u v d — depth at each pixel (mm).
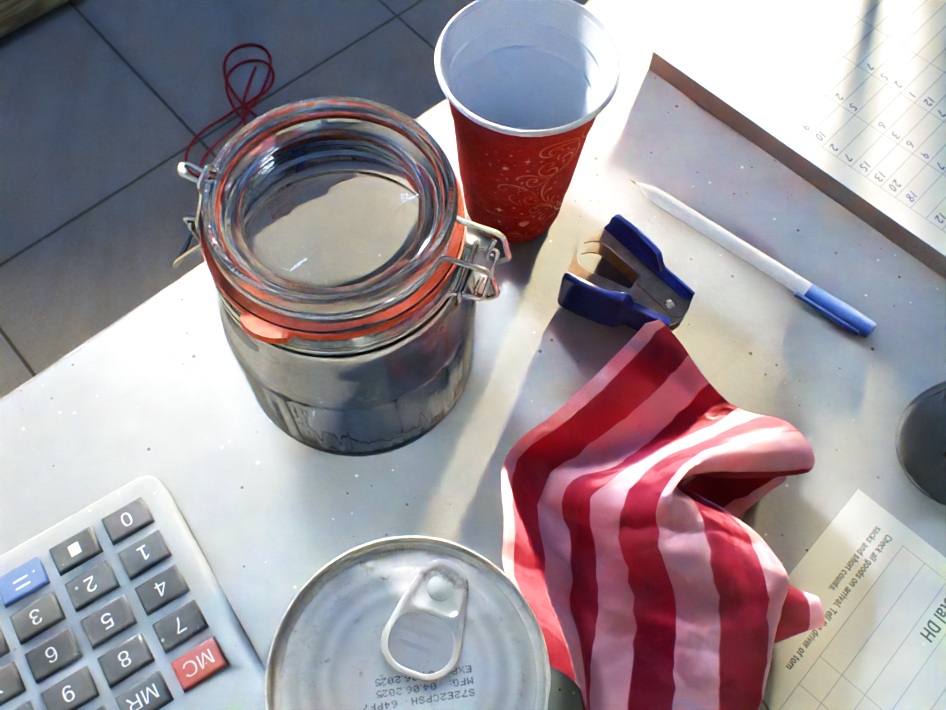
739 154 504
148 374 443
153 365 445
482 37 415
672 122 513
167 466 424
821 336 457
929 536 414
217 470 423
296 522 413
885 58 517
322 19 1533
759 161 502
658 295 442
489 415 436
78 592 378
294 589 401
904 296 467
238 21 1528
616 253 452
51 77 1473
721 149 505
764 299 465
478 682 281
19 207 1366
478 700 279
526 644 286
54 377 442
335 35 1518
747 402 441
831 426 436
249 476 422
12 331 1278
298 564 405
